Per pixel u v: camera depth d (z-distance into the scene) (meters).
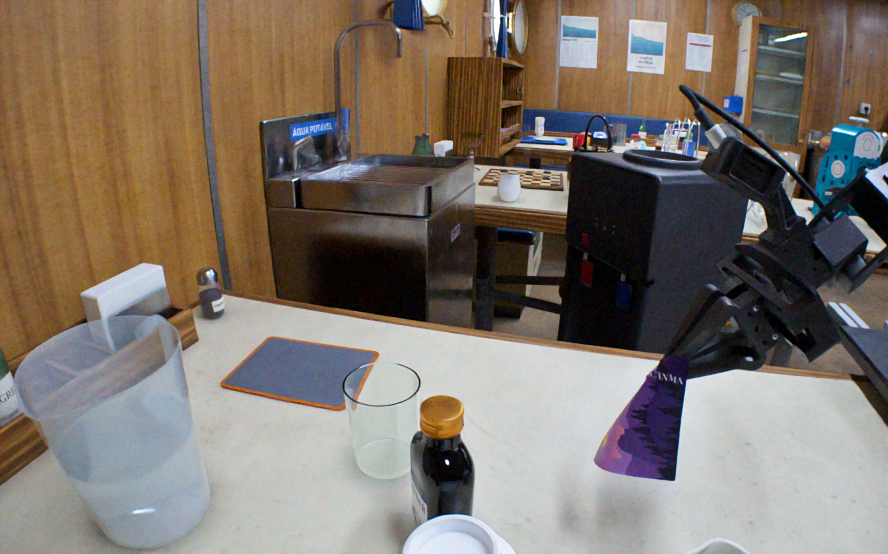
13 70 0.428
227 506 0.399
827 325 0.232
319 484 0.436
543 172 1.920
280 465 0.456
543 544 0.374
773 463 0.441
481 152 2.168
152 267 0.623
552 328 2.316
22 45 0.431
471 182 1.190
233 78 0.830
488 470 0.461
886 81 2.950
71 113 0.524
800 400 0.539
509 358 0.660
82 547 0.325
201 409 0.530
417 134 1.818
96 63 0.545
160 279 0.629
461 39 2.219
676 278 0.880
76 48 0.508
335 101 1.132
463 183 1.116
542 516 0.404
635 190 0.848
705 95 3.507
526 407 0.557
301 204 0.975
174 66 0.687
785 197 0.287
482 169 2.046
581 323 1.153
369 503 0.417
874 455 0.425
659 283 0.867
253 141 0.921
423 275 0.941
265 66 0.913
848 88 3.091
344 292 1.009
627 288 0.928
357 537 0.380
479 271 1.902
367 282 0.983
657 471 0.331
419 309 0.971
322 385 0.587
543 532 0.387
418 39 1.695
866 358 0.546
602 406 0.556
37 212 0.498
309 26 1.034
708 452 0.469
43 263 0.515
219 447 0.473
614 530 0.384
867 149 1.312
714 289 0.325
